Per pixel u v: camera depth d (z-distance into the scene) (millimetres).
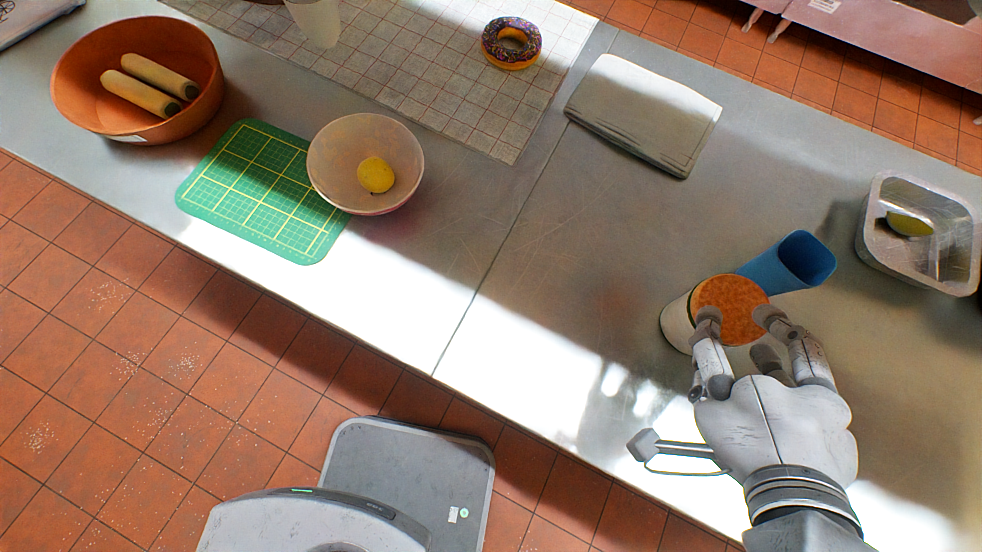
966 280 528
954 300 559
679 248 561
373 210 484
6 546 1122
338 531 513
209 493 1194
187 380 1298
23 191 1486
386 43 656
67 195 1491
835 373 513
